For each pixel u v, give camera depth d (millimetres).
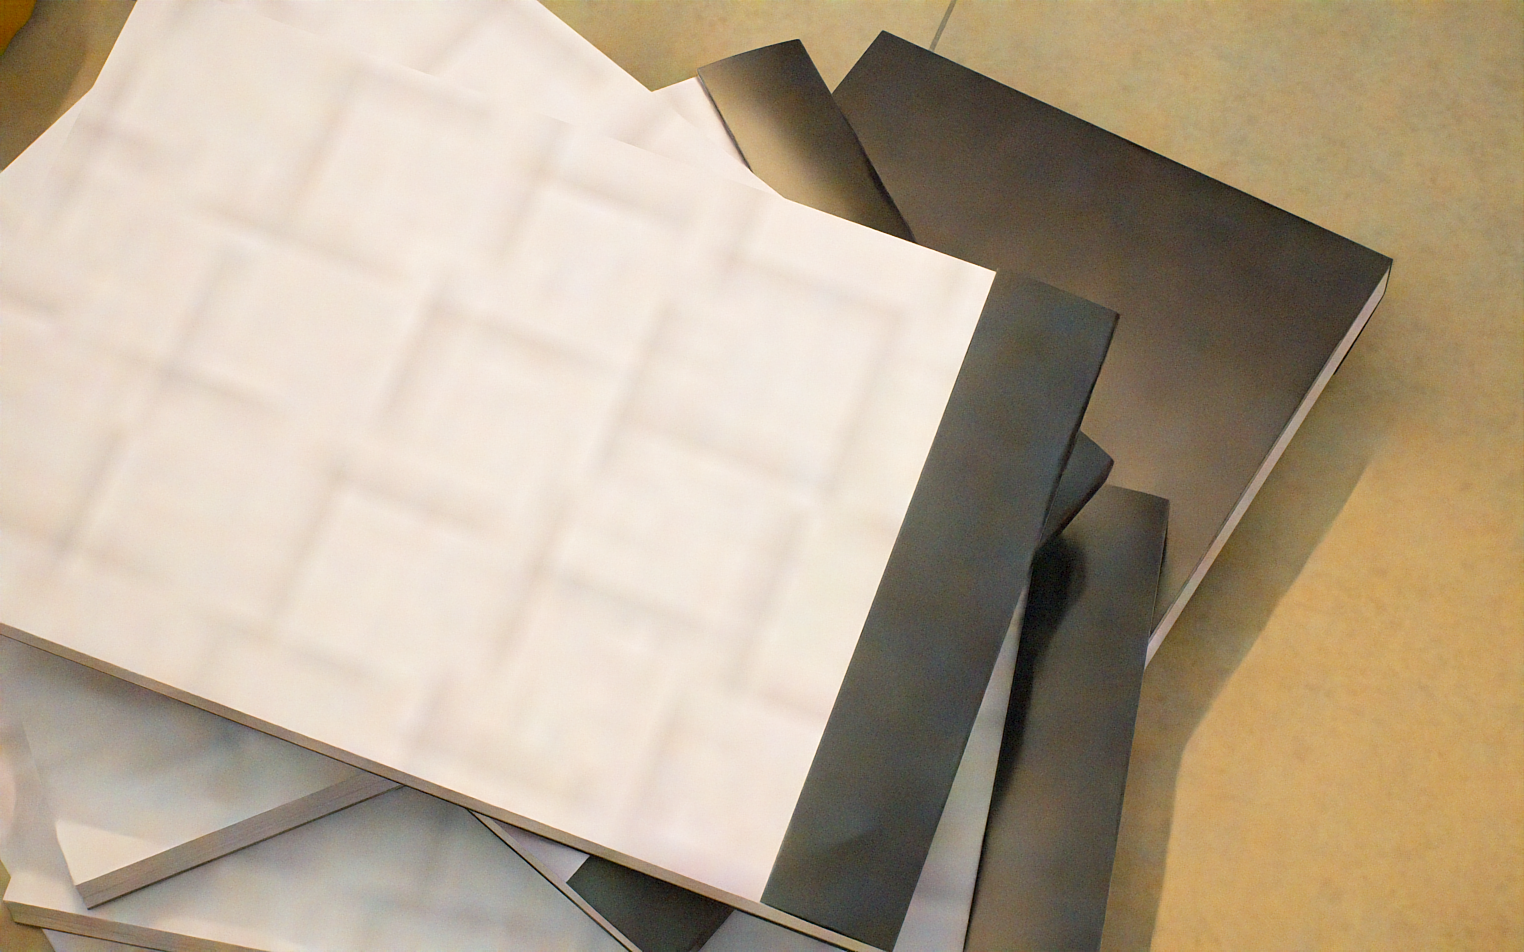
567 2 608
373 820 465
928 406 460
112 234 467
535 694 442
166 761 460
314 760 460
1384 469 539
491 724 440
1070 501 468
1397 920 487
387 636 444
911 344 464
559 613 446
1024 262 537
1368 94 592
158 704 466
